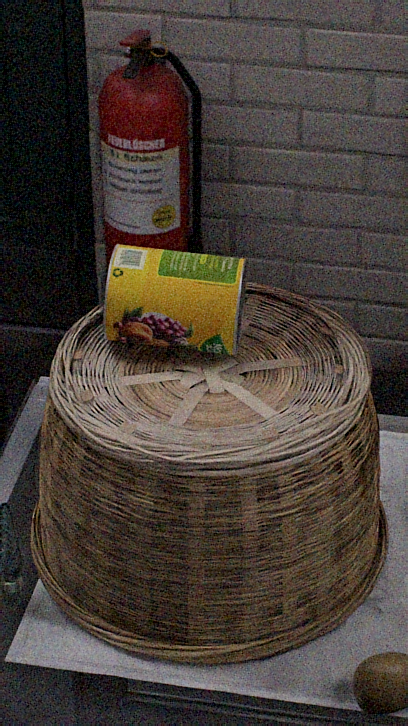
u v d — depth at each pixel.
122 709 1.687
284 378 1.135
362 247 2.826
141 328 1.125
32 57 2.732
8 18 2.695
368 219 2.788
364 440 1.116
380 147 2.695
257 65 2.647
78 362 1.140
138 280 1.116
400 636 1.149
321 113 2.678
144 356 1.158
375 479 1.158
